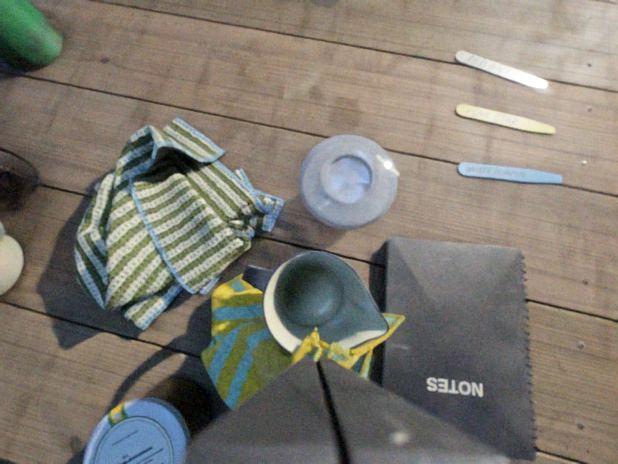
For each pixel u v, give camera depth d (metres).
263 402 0.057
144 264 0.249
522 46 0.319
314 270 0.266
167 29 0.339
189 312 0.267
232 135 0.306
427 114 0.304
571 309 0.257
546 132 0.293
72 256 0.282
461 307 0.248
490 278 0.253
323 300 0.261
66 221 0.290
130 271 0.241
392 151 0.299
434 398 0.233
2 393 0.256
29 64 0.323
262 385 0.244
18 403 0.253
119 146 0.307
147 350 0.260
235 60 0.327
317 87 0.316
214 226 0.251
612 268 0.263
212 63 0.327
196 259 0.254
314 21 0.335
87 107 0.319
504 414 0.229
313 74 0.319
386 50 0.324
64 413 0.250
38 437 0.247
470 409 0.231
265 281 0.181
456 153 0.293
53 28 0.330
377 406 0.056
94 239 0.246
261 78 0.320
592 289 0.260
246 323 0.220
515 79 0.308
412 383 0.236
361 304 0.142
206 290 0.268
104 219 0.263
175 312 0.267
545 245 0.270
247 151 0.301
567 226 0.273
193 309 0.267
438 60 0.320
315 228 0.280
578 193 0.280
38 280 0.278
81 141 0.309
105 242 0.247
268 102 0.313
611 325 0.253
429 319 0.247
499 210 0.279
